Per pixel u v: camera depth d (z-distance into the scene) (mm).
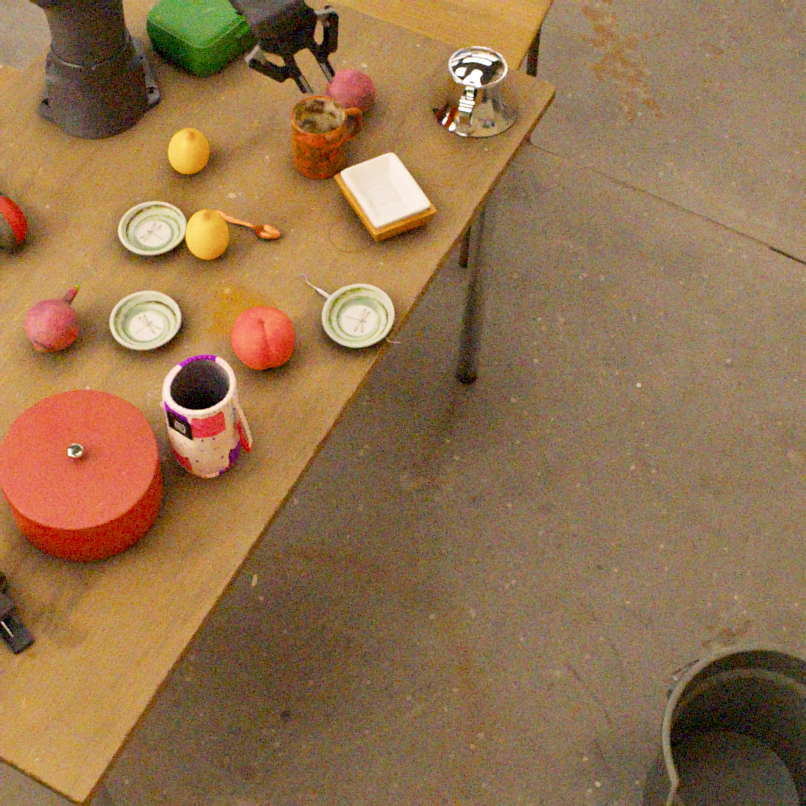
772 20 3558
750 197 3234
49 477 1848
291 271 2144
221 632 2648
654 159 3285
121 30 2165
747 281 3106
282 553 2737
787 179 3268
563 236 3156
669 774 2205
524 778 2513
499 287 3078
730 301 3076
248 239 2174
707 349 3008
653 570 2735
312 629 2656
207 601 1862
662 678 2618
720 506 2811
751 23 3548
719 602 2701
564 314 3045
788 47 3507
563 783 2508
